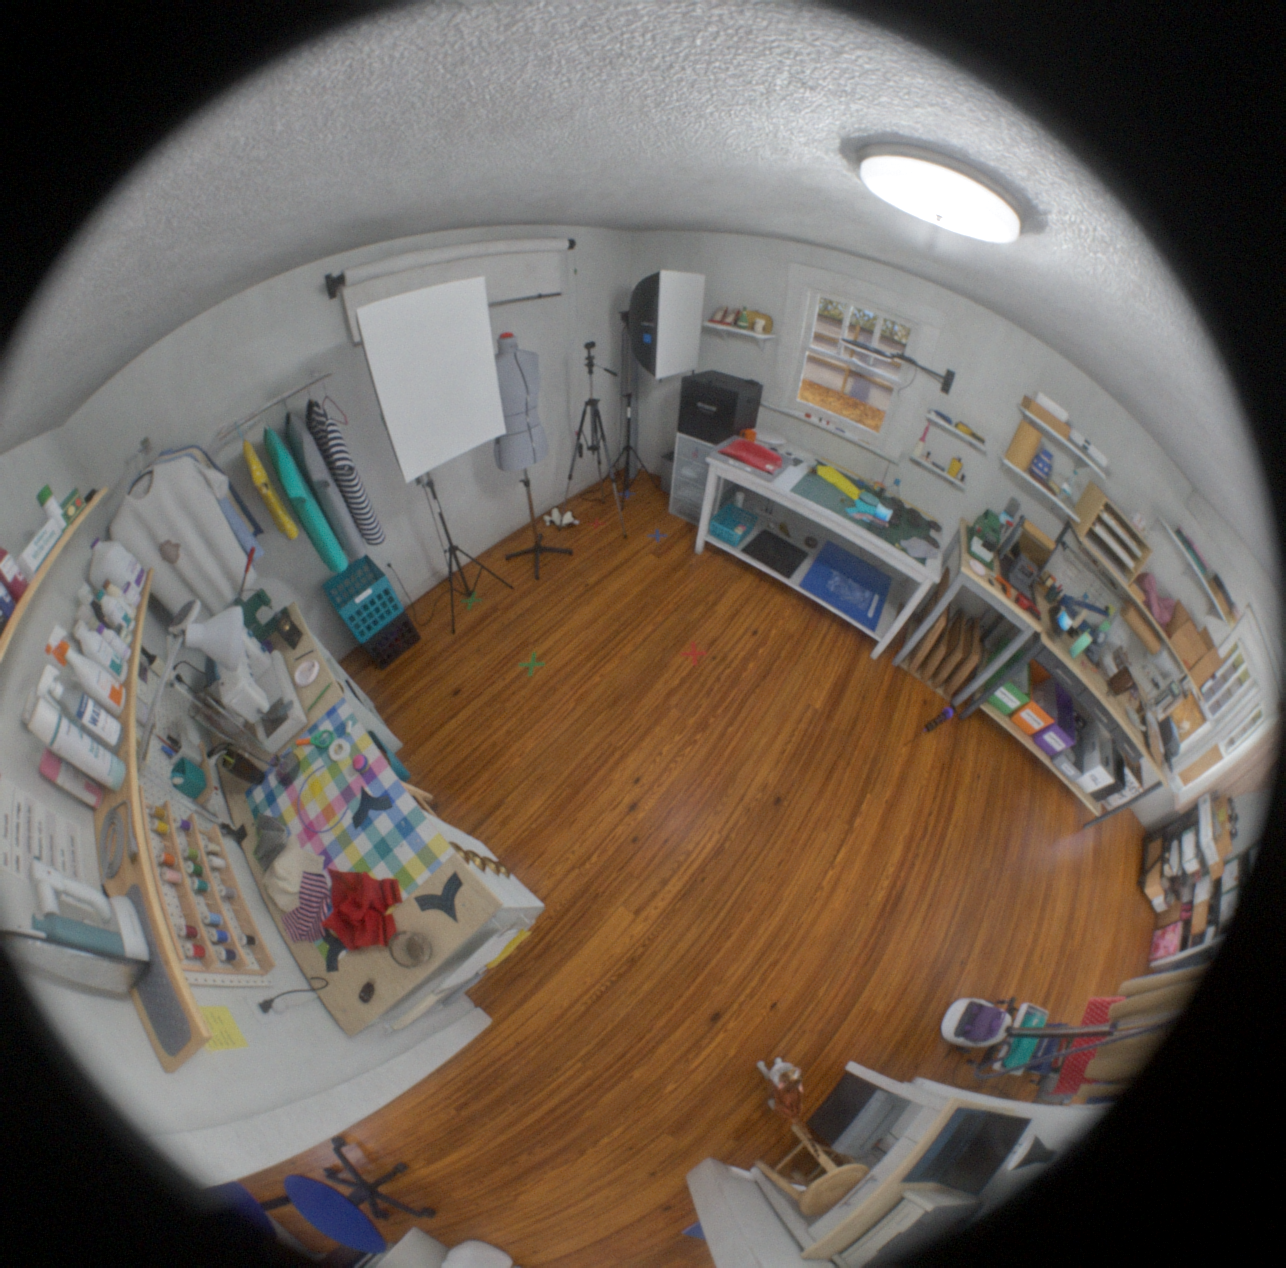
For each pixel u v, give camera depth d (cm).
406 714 196.9
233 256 30.2
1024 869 119.8
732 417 212.5
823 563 242.9
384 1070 44.7
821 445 221.4
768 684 207.4
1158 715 76.5
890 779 169.3
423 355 100.8
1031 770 156.8
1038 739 147.5
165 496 67.8
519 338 190.2
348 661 218.1
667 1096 86.9
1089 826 112.8
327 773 90.0
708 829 162.2
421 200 56.4
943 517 186.4
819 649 221.4
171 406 66.6
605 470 332.3
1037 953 82.6
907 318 123.3
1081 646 100.8
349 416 145.6
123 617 47.8
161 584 78.8
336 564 143.6
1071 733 128.8
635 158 45.5
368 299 107.9
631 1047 103.4
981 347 101.5
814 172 34.4
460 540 254.6
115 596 46.2
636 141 35.1
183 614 68.8
